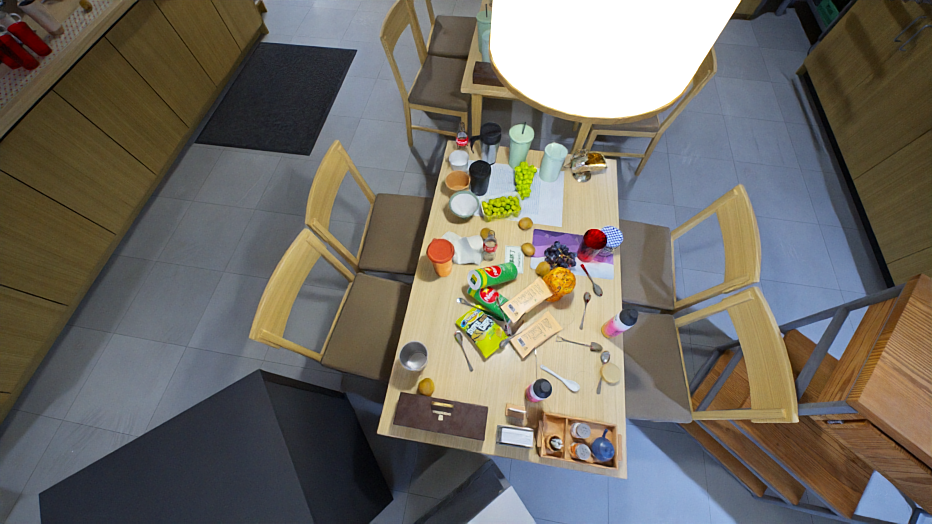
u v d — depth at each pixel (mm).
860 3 2324
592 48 384
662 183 2360
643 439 1687
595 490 1597
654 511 1559
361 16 3241
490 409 1096
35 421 1744
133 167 2153
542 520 1550
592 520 1548
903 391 860
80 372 1849
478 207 1317
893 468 893
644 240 1671
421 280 1291
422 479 1624
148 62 2149
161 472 916
